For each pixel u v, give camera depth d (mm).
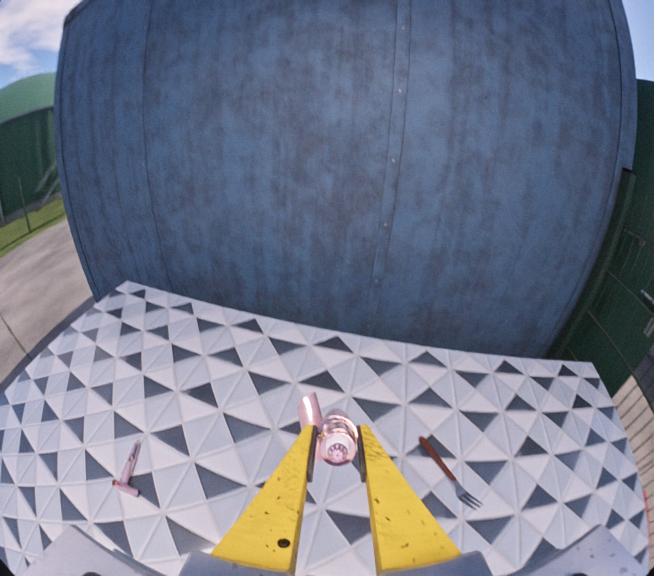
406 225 783
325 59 564
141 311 724
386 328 1003
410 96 583
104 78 608
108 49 526
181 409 458
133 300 770
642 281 533
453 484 346
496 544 215
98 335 593
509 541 211
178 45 553
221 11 483
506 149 591
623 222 504
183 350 609
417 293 898
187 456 369
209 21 504
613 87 315
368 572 215
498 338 931
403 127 632
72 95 640
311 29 514
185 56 578
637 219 538
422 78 547
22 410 270
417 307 928
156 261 1064
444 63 507
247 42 550
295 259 920
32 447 214
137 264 1105
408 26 464
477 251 774
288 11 483
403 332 999
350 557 241
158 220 943
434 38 470
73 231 1103
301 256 909
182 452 373
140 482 290
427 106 588
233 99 659
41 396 340
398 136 649
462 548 229
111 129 744
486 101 535
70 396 386
